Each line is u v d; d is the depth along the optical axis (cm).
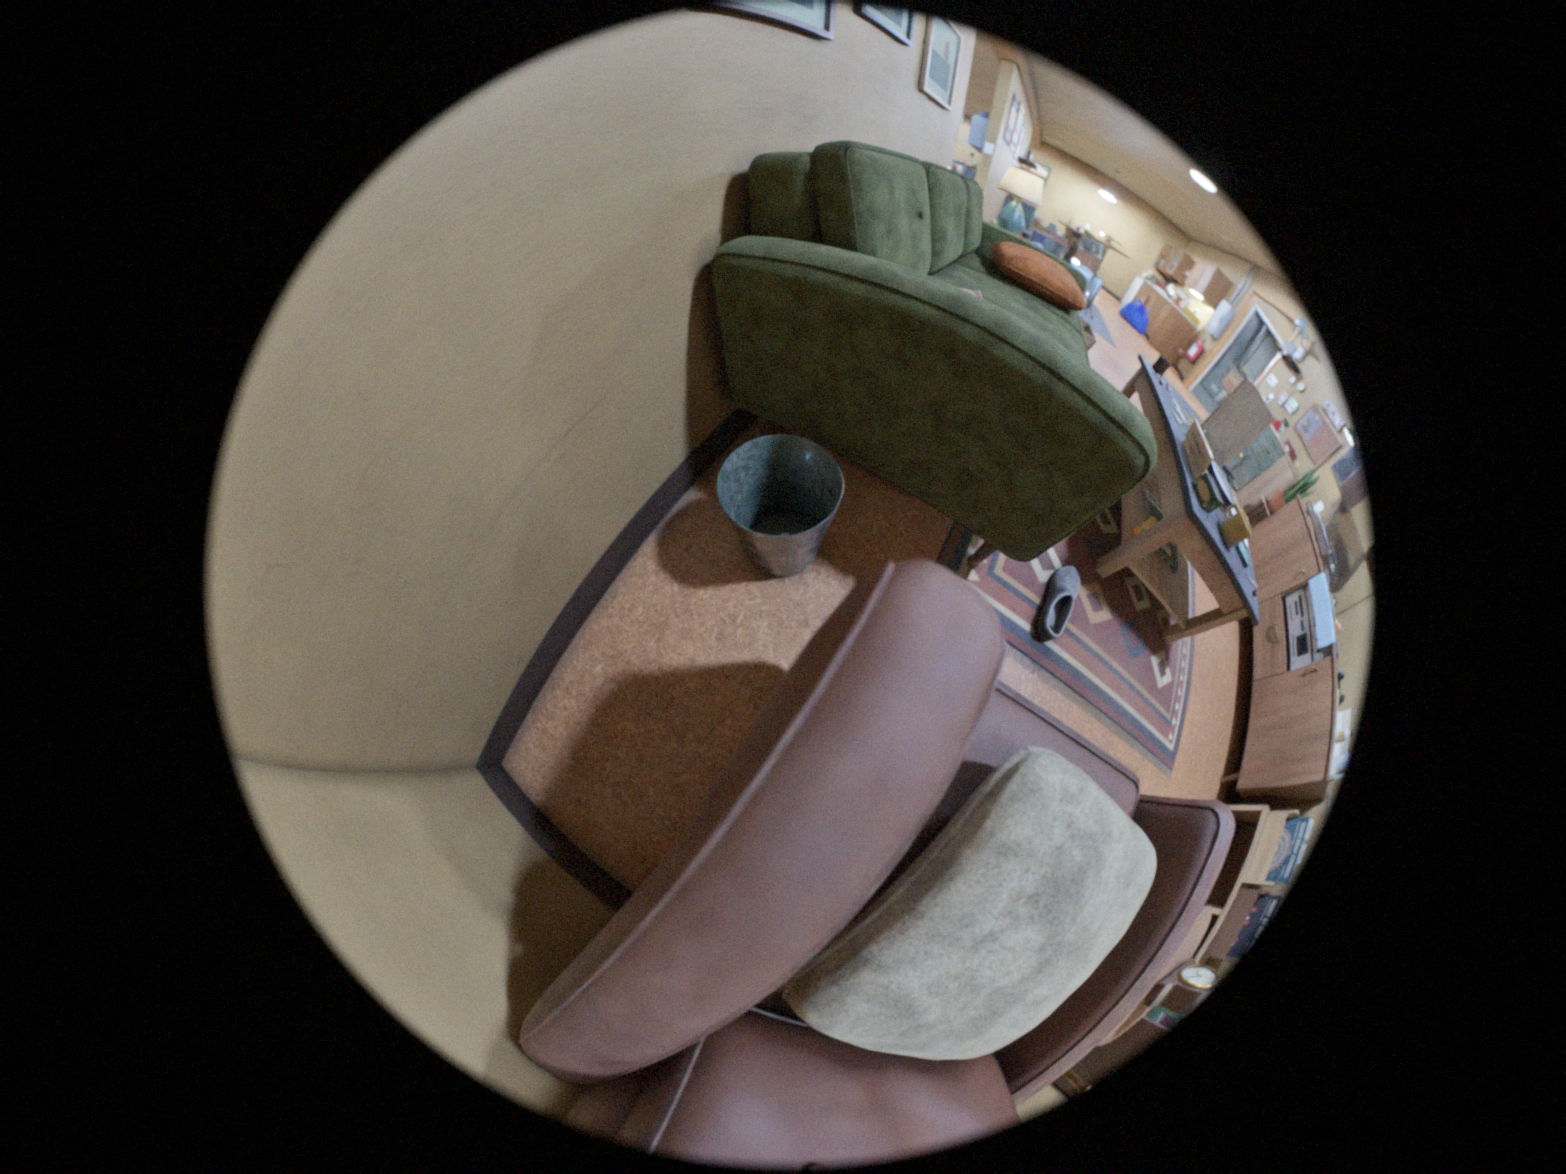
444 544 33.4
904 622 17.8
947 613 17.8
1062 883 13.8
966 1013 9.3
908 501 89.5
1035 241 85.1
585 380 42.8
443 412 24.0
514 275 20.3
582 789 63.6
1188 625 62.8
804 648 23.6
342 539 15.5
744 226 42.5
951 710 16.0
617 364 46.2
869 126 29.1
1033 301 71.3
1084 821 16.5
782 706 19.1
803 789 14.9
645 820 62.3
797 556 67.5
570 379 40.1
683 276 43.0
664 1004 8.8
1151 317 185.7
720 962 10.7
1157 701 68.0
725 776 18.7
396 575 26.2
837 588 81.1
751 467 68.3
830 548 84.5
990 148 65.8
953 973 12.2
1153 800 25.8
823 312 42.0
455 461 29.6
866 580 22.1
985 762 30.3
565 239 21.8
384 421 16.2
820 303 40.7
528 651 62.5
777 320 47.4
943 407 45.8
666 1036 7.2
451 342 19.3
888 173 26.9
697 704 72.0
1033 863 15.9
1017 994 9.0
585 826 60.3
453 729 45.0
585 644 75.6
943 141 44.2
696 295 48.9
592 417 49.0
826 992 14.2
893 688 16.3
